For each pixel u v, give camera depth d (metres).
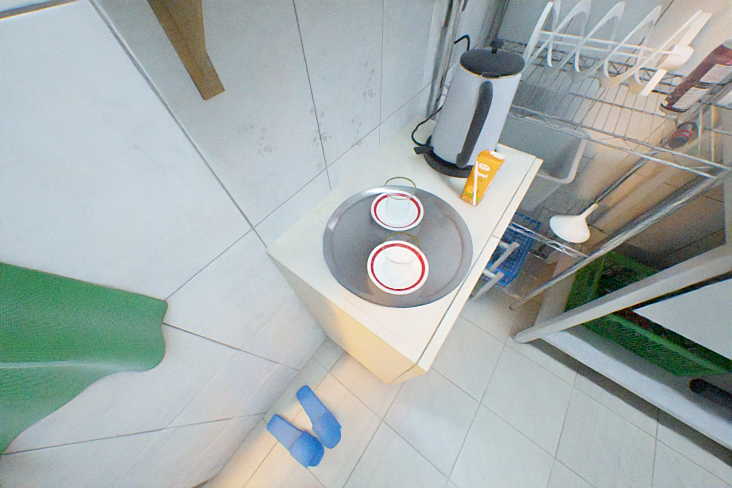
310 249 0.494
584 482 0.899
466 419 1.010
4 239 0.211
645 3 0.656
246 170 0.368
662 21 0.659
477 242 0.493
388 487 0.905
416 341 0.393
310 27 0.336
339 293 0.441
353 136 0.542
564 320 0.854
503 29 0.859
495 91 0.449
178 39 0.233
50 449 0.341
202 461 0.767
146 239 0.303
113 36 0.203
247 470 0.941
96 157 0.231
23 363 0.205
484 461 0.938
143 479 0.558
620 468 0.917
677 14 0.639
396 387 1.079
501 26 0.856
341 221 0.529
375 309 0.423
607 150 0.919
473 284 0.446
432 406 1.037
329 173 0.541
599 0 0.696
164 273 0.345
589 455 0.939
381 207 0.533
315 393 1.074
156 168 0.274
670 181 0.874
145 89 0.235
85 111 0.211
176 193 0.305
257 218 0.435
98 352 0.256
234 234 0.412
